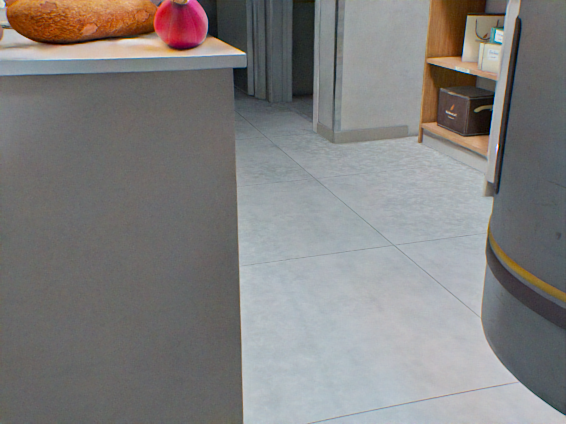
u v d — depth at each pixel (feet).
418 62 13.270
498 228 1.842
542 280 1.644
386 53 12.991
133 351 3.558
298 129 14.416
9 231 3.143
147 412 3.714
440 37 12.648
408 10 12.832
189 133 3.243
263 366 6.008
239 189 10.637
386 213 9.620
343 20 12.491
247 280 7.605
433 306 7.051
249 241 8.661
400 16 12.822
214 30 21.017
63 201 3.170
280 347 6.297
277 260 8.111
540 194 1.611
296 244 8.568
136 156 3.202
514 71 1.732
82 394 3.551
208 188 3.371
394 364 6.048
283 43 16.601
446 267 7.939
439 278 7.665
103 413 3.629
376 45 12.870
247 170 11.603
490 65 11.052
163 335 3.581
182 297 3.538
